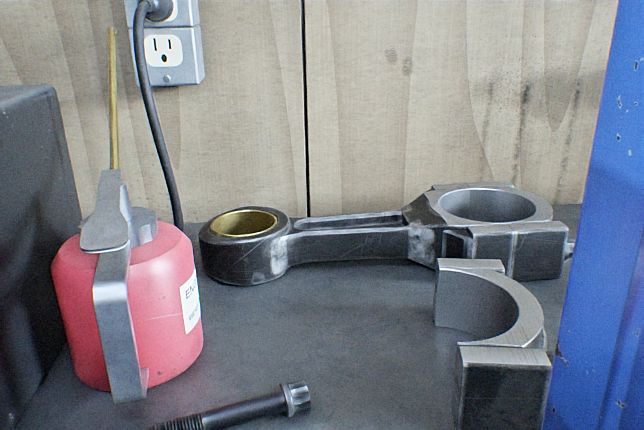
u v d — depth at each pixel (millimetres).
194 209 594
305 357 357
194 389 330
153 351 322
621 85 147
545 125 595
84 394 327
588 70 575
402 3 532
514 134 595
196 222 577
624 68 145
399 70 557
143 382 305
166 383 335
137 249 315
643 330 143
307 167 606
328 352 362
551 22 553
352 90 561
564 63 570
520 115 588
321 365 349
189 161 573
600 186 159
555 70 572
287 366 349
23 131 325
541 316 314
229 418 292
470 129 588
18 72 524
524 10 546
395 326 389
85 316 306
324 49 542
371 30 539
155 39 477
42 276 341
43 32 513
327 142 579
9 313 298
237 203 596
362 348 365
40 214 342
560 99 585
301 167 587
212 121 559
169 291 318
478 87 572
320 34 536
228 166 579
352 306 415
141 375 314
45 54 520
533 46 560
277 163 583
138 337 314
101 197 298
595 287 164
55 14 508
